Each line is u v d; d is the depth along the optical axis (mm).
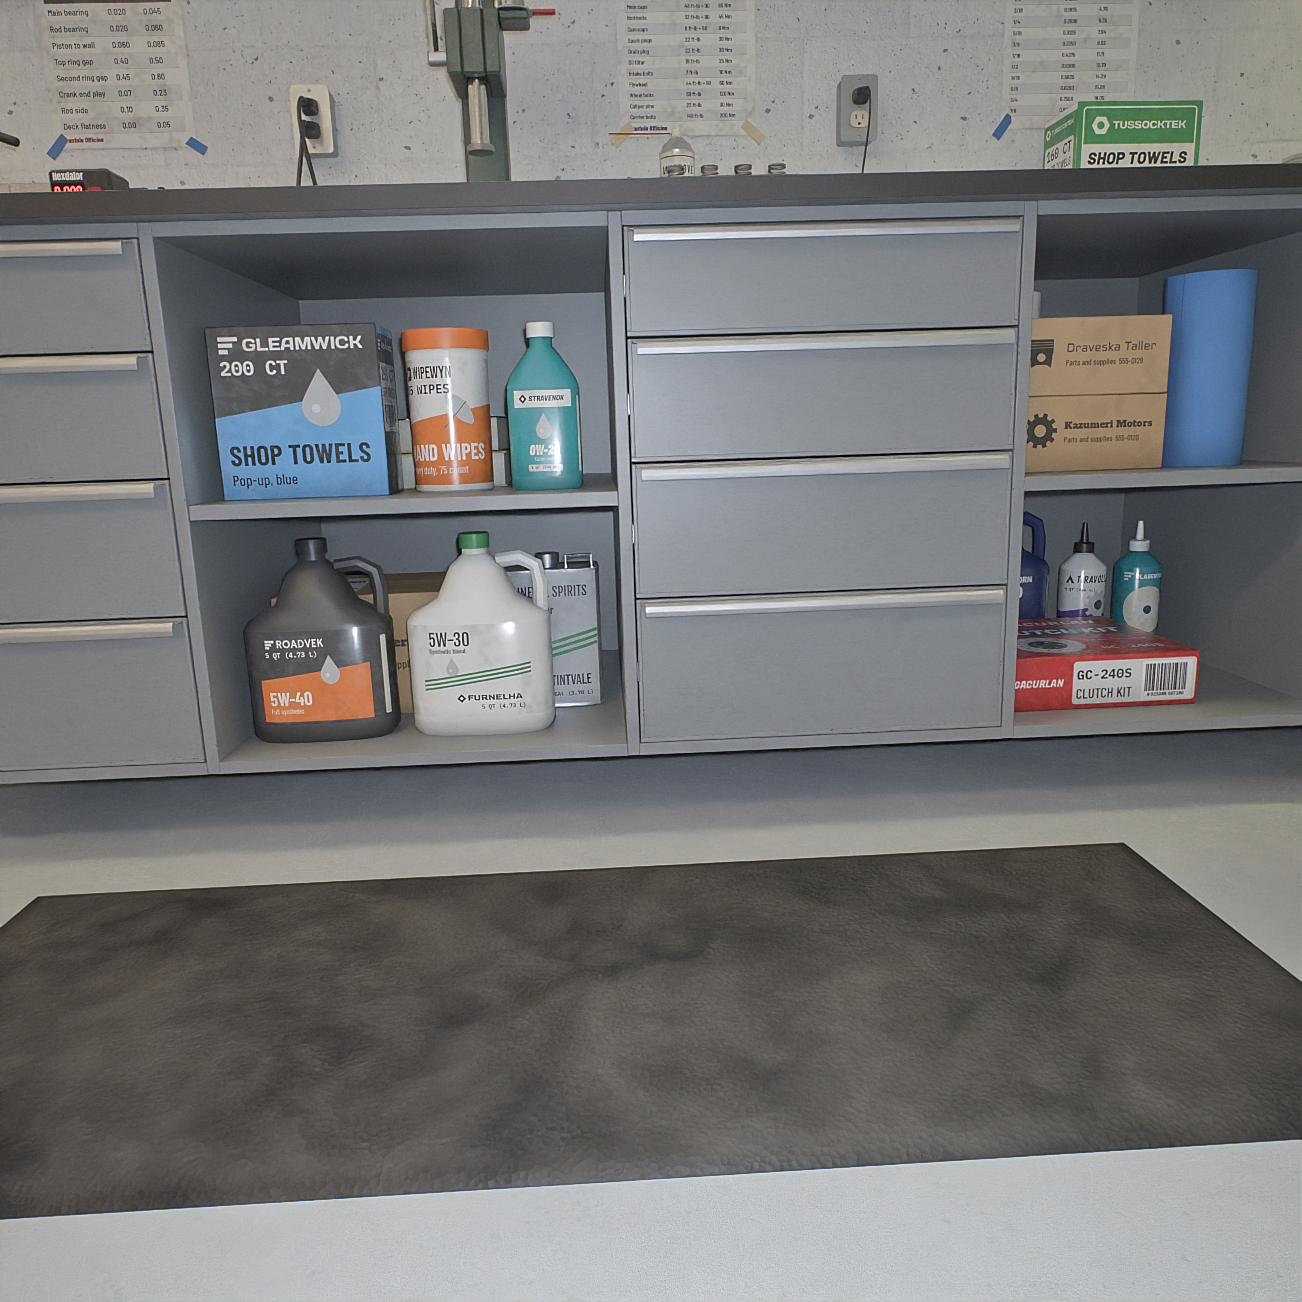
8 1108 914
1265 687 1654
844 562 1426
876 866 1353
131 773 1441
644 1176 820
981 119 1969
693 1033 993
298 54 1890
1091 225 1428
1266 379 1626
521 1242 759
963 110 1964
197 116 1904
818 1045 967
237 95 1899
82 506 1361
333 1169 830
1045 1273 716
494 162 1654
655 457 1381
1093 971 1080
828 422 1384
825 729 1476
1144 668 1557
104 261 1299
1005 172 1287
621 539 1404
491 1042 989
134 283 1306
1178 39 1955
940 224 1316
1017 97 1961
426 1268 738
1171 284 1516
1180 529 1884
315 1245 762
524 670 1514
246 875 1418
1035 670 1547
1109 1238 745
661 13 1901
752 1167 825
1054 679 1552
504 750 1460
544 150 1944
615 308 1339
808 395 1375
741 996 1055
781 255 1336
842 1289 709
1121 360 1475
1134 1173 808
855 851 1431
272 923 1248
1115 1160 823
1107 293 1994
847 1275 720
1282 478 1434
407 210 1275
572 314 1955
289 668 1494
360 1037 1005
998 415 1393
